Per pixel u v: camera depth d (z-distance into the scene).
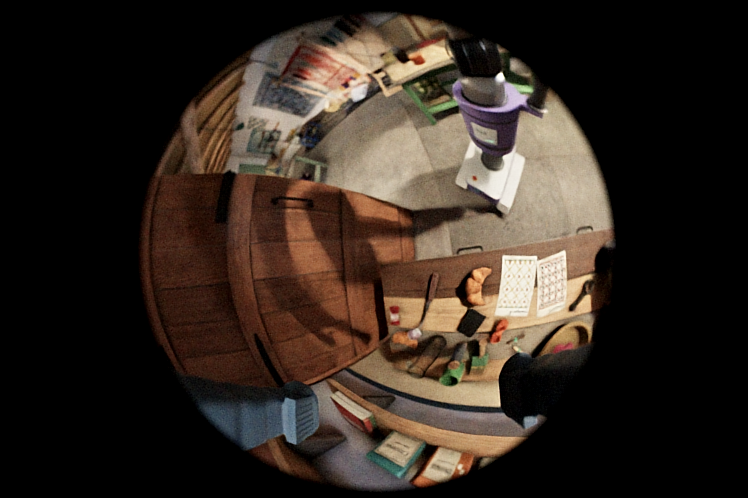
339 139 2.154
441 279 0.509
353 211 0.828
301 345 0.540
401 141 1.387
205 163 1.011
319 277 0.667
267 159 3.966
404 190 1.441
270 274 0.484
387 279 0.667
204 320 0.200
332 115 2.400
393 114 1.391
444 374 0.387
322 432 0.192
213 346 0.197
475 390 0.308
